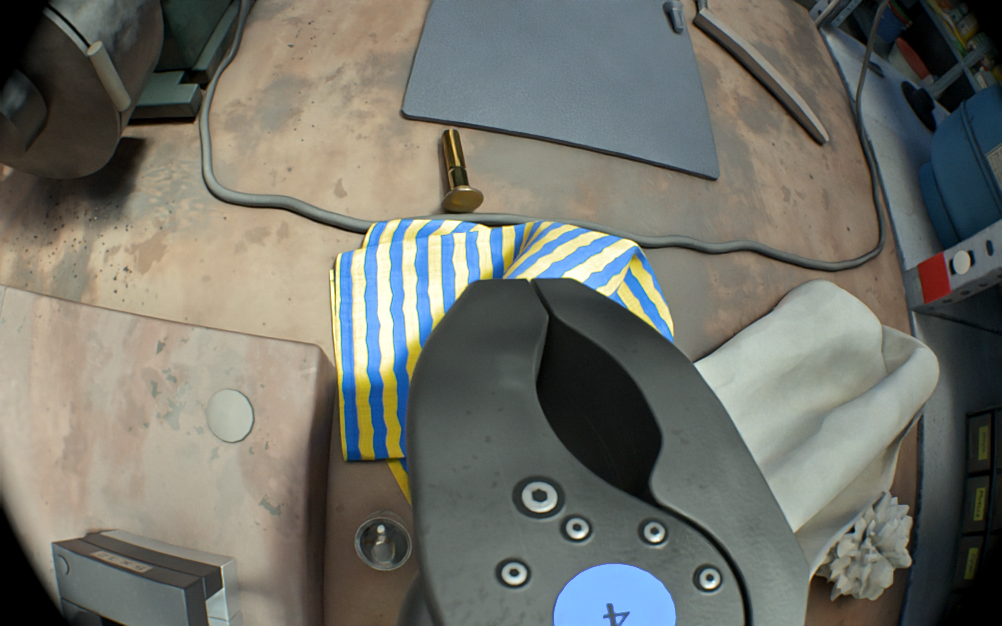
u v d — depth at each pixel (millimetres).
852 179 390
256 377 177
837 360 281
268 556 157
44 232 216
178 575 111
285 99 283
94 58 119
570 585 63
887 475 268
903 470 306
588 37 349
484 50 321
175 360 170
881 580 212
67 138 164
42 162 177
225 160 262
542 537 69
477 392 93
